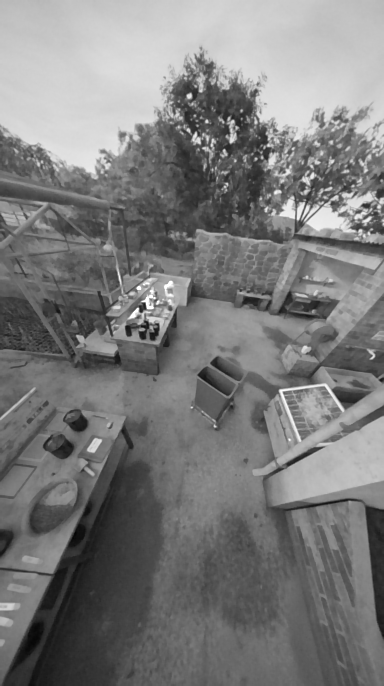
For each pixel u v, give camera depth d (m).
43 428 1.364
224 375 1.964
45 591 0.808
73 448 1.271
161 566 1.336
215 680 1.028
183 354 3.458
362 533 1.030
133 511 1.560
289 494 1.403
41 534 0.896
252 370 3.340
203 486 1.776
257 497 1.760
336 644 1.022
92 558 1.326
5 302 4.181
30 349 2.949
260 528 1.580
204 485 1.785
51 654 1.028
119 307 2.208
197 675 1.032
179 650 1.086
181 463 1.917
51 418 1.434
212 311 5.333
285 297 5.621
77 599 1.180
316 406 1.698
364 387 2.929
